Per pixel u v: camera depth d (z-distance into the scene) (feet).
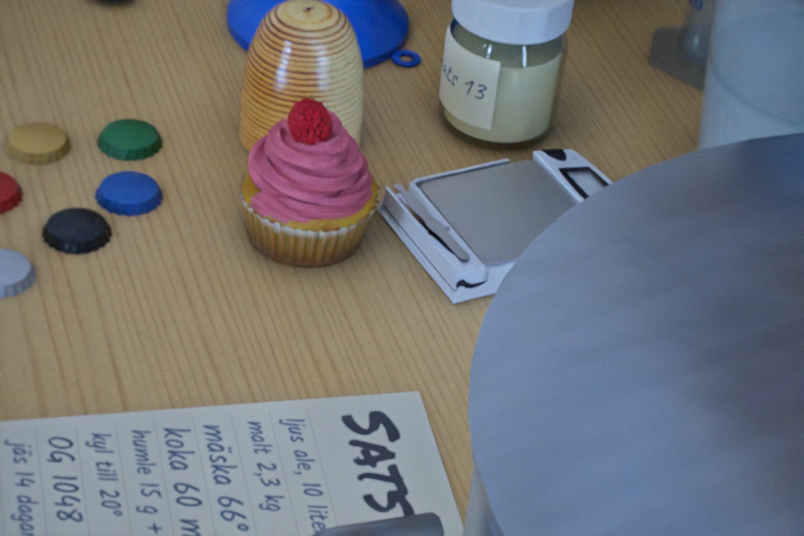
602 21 3.812
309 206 3.061
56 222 3.134
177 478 2.741
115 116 3.413
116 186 3.222
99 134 3.367
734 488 1.391
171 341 2.967
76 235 3.113
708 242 1.621
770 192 1.688
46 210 3.189
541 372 1.489
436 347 3.012
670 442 1.426
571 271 1.591
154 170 3.301
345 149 3.101
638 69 3.688
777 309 1.548
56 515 2.665
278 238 3.099
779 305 1.552
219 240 3.169
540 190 3.268
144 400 2.861
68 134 3.359
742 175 1.714
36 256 3.095
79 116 3.404
